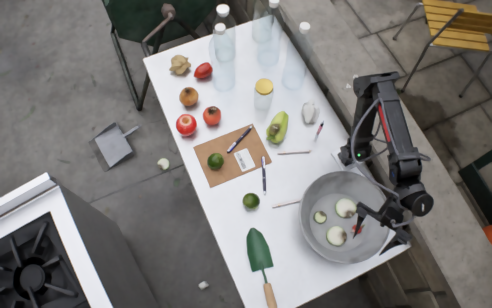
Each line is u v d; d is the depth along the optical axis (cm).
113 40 254.9
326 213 123.0
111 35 257.0
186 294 193.2
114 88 242.6
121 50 254.8
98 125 231.9
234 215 123.1
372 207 119.9
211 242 204.1
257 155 131.0
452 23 181.8
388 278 155.9
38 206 124.5
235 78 143.9
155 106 237.2
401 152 87.9
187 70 145.3
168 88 142.1
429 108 238.1
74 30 262.6
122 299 129.5
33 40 259.5
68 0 274.8
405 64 251.8
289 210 123.8
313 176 128.5
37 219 123.0
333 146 132.9
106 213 209.9
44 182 121.2
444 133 231.0
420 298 132.6
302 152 131.3
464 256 107.6
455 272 105.8
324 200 124.8
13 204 121.0
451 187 116.5
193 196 214.3
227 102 139.7
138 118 233.8
